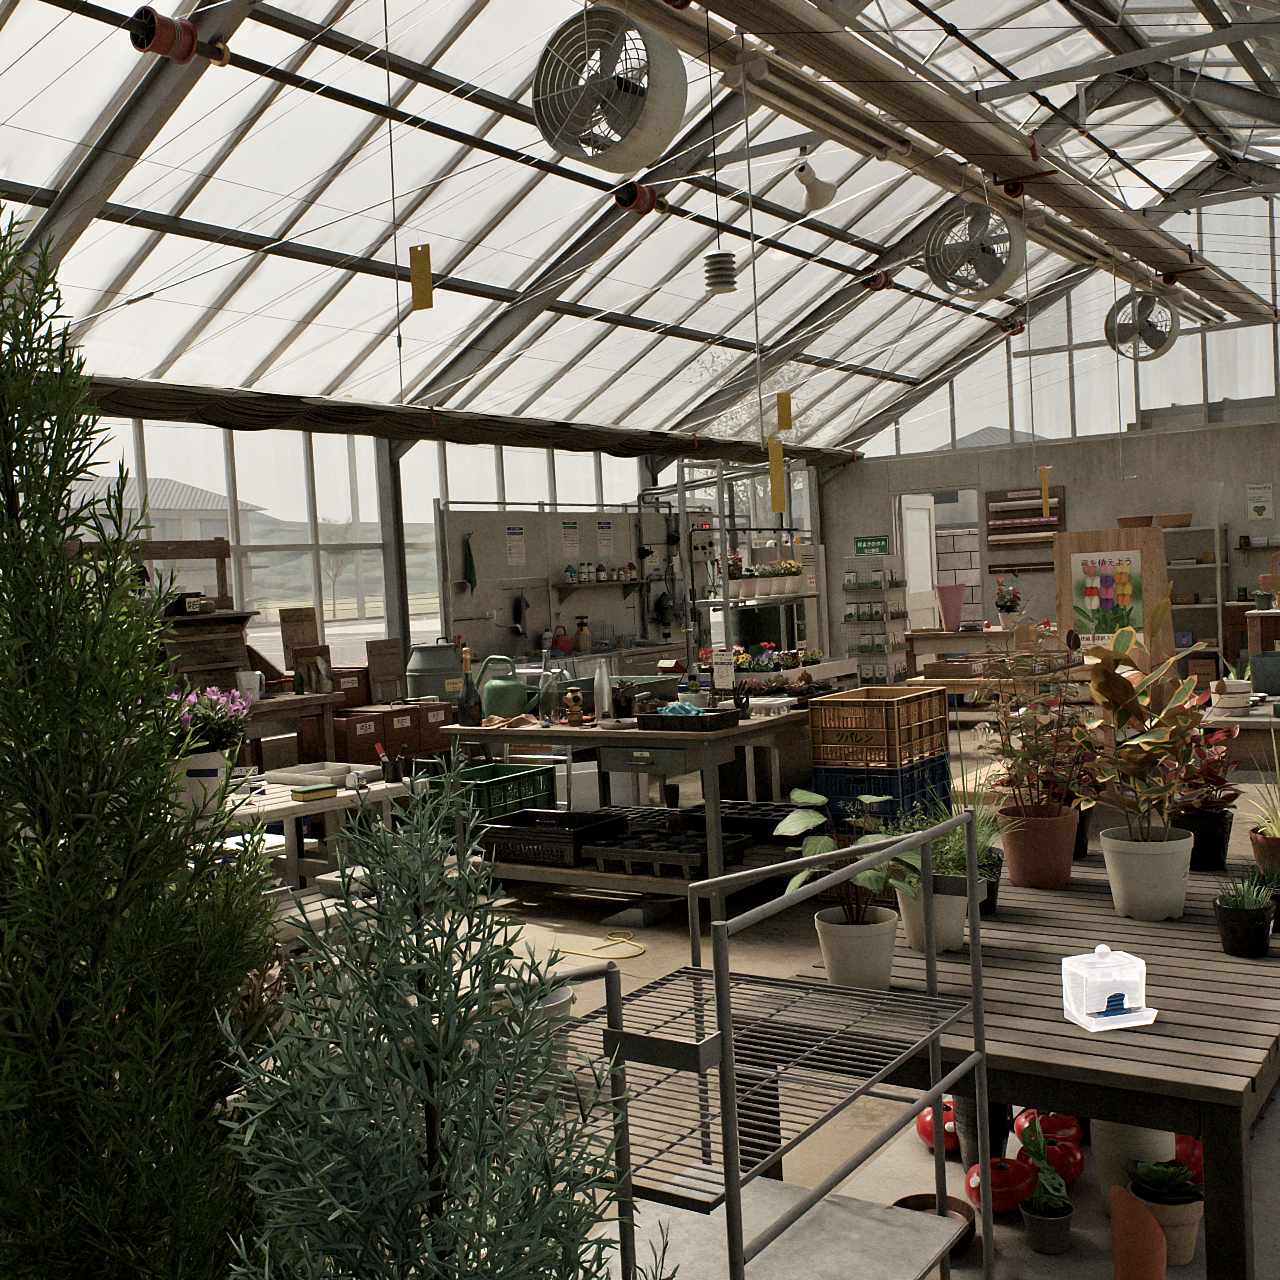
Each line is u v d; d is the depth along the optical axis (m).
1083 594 8.759
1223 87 8.864
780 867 1.789
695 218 7.978
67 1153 0.940
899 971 2.133
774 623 11.843
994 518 12.948
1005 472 12.878
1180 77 9.001
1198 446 11.934
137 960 0.986
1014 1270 1.968
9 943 0.864
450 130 6.263
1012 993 1.996
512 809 6.262
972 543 16.267
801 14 4.593
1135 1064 1.695
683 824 5.691
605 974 1.178
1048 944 2.246
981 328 12.948
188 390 7.015
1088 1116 1.705
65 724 0.904
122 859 0.956
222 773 3.650
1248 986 1.970
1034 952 2.196
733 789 8.127
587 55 4.123
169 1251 0.924
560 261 8.123
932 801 5.645
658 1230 1.689
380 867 0.756
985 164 6.531
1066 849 2.609
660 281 9.147
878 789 5.940
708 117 7.513
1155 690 8.561
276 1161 0.745
